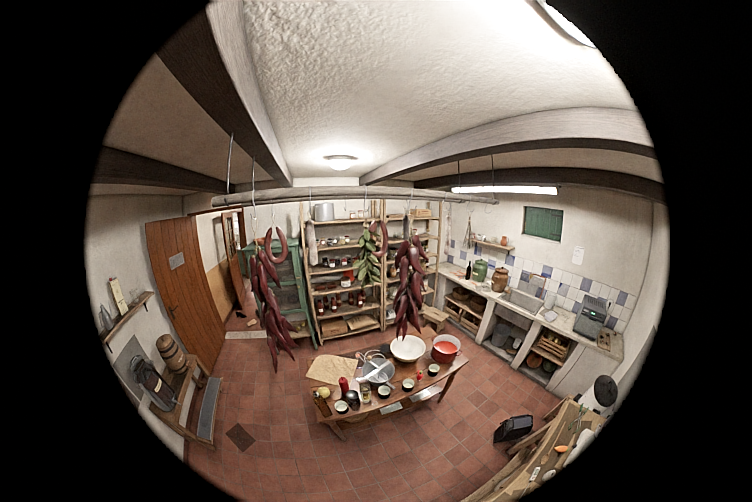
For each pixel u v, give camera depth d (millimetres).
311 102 453
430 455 588
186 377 482
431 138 834
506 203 1929
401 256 703
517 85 234
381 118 630
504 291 1848
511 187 1185
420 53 232
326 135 785
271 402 1045
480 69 236
